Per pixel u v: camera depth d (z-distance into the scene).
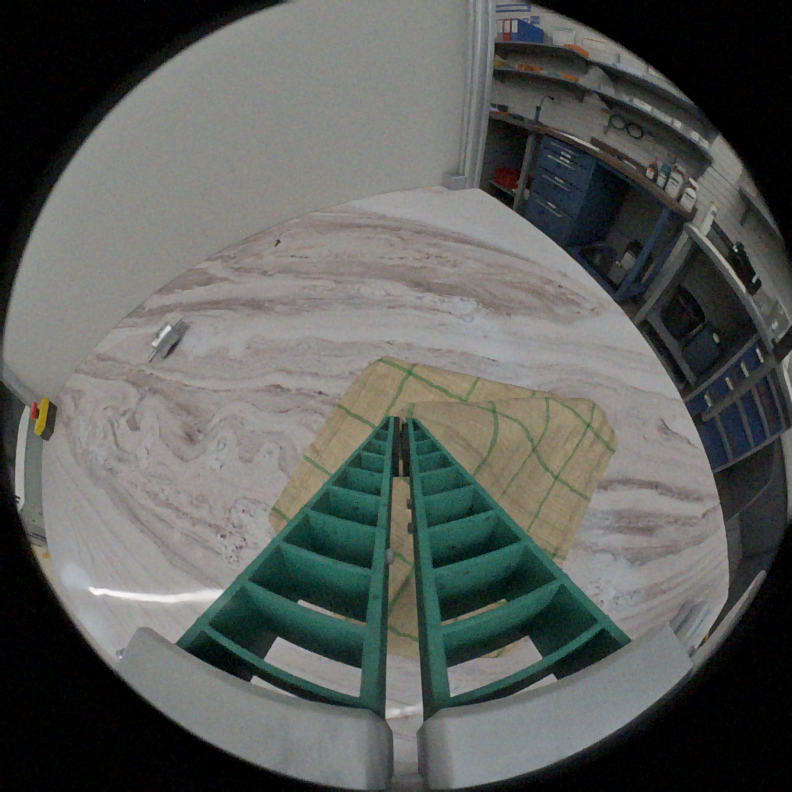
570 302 0.255
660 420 0.190
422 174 0.358
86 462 0.159
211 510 0.161
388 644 0.111
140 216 0.177
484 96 0.215
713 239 0.559
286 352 0.224
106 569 0.102
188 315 0.255
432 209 0.338
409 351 0.223
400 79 0.185
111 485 0.154
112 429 0.185
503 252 0.290
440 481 0.062
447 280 0.262
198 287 0.279
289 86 0.146
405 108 0.236
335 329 0.234
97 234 0.132
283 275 0.273
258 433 0.191
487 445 0.119
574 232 1.271
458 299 0.250
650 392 0.204
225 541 0.151
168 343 0.219
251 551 0.150
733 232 0.363
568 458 0.170
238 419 0.196
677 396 0.202
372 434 0.087
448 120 0.270
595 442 0.171
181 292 0.279
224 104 0.123
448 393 0.192
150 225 0.201
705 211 0.505
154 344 0.205
